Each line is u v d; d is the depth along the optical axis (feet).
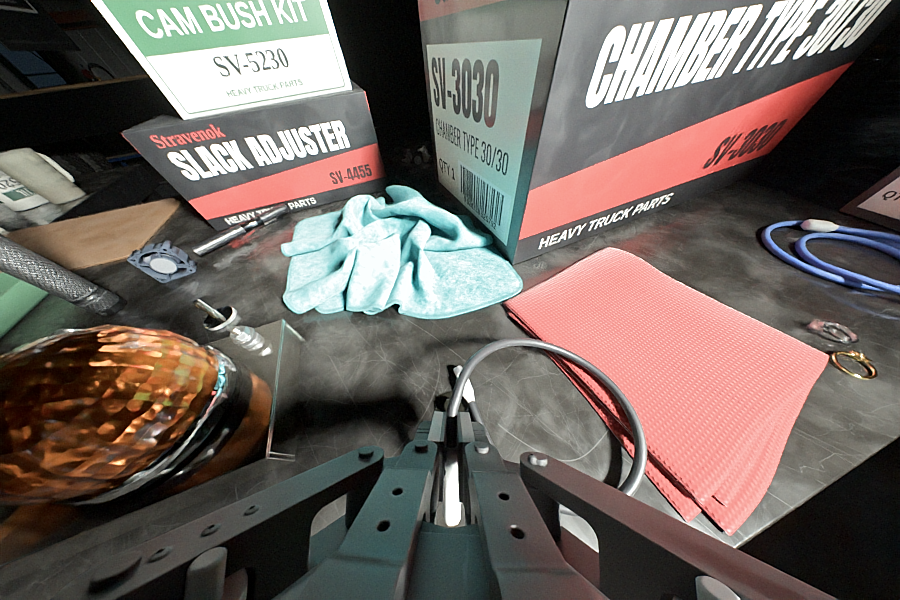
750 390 0.475
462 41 0.642
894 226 0.763
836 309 0.601
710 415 0.453
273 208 1.155
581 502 0.179
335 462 0.227
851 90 1.731
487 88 0.615
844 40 0.666
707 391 0.481
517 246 0.754
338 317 0.737
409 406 0.540
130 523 0.412
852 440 0.429
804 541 2.382
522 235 0.725
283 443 0.472
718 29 0.496
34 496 0.314
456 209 1.114
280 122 0.981
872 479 2.629
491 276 0.784
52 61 14.342
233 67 0.871
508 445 0.473
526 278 0.774
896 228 0.761
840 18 0.604
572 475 0.210
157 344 0.413
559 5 0.383
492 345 0.470
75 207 2.195
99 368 0.341
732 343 0.542
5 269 0.654
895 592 2.139
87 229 1.324
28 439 0.291
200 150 0.957
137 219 1.352
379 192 1.317
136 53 0.770
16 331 0.832
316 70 0.963
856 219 0.815
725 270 0.719
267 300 0.819
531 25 0.440
